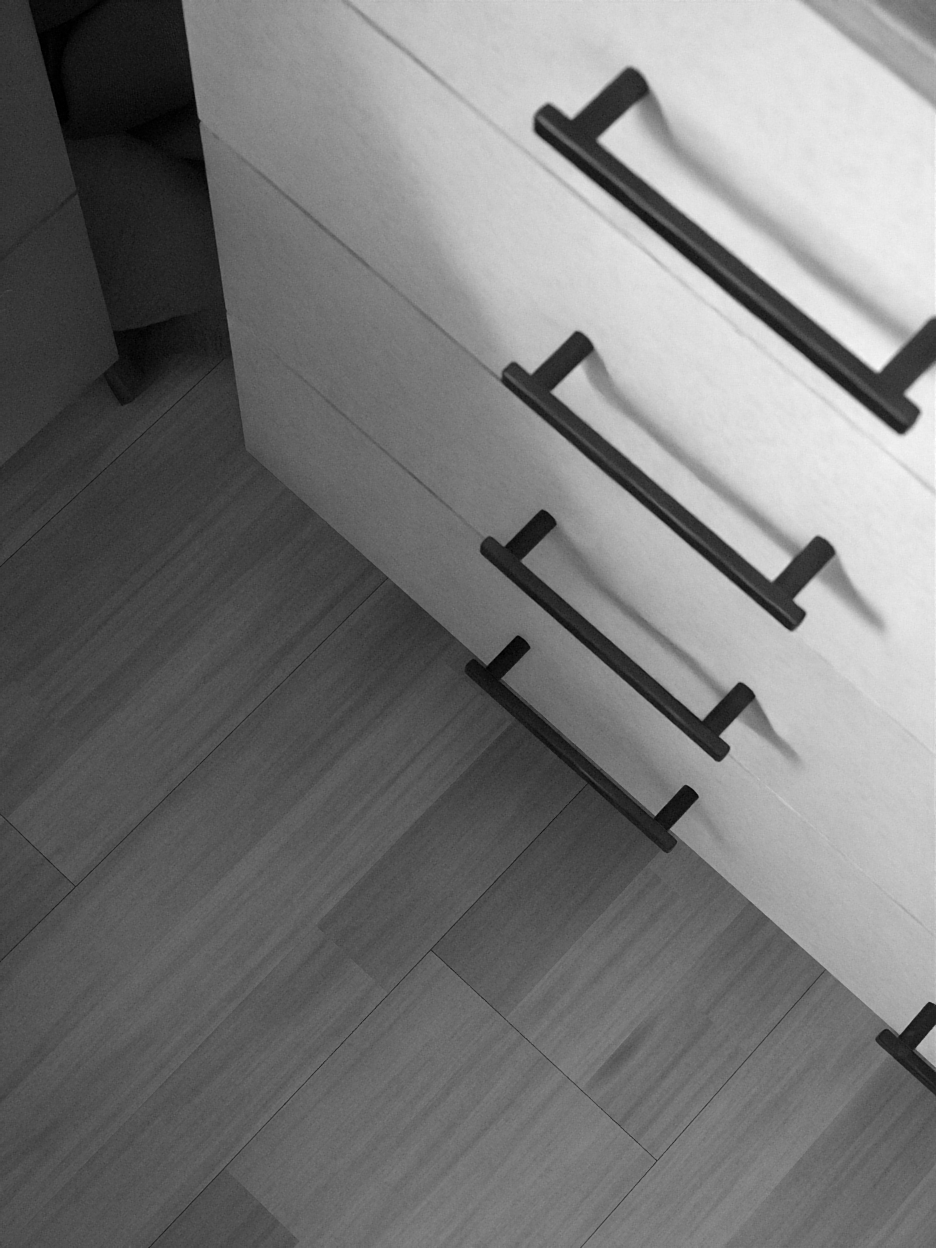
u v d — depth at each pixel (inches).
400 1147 55.26
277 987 56.38
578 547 43.61
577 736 53.59
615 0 27.75
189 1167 54.92
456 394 42.26
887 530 33.16
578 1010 56.49
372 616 59.55
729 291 27.96
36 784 57.77
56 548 59.80
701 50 27.16
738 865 51.73
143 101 57.18
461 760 58.41
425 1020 56.26
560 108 30.88
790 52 25.81
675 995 56.70
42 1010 55.97
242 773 58.07
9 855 57.16
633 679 42.35
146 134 59.31
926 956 46.61
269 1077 55.67
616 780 53.94
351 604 59.63
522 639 50.81
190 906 56.93
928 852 41.96
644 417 36.62
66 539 59.89
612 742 51.81
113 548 59.87
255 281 45.99
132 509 60.23
